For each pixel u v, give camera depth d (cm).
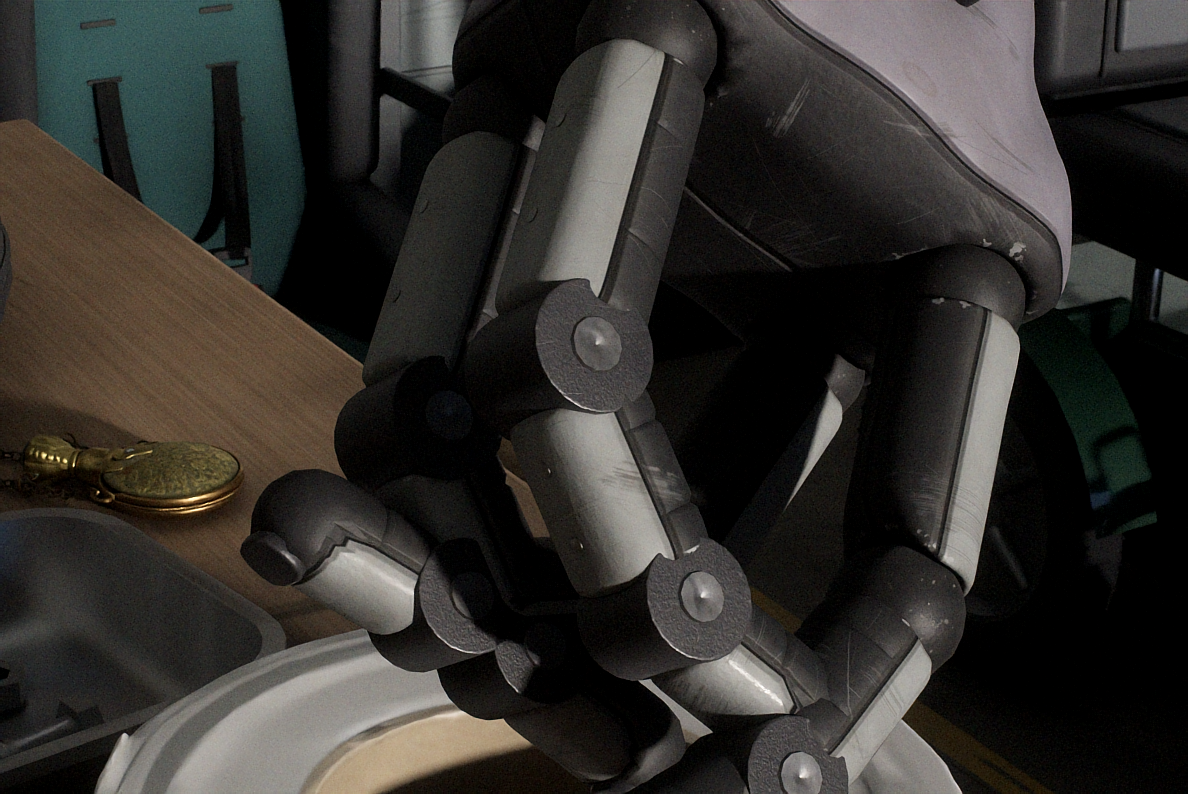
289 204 244.2
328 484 32.2
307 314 243.2
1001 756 210.8
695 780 29.9
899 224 34.3
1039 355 207.9
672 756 34.0
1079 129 211.6
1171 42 218.7
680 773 30.0
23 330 78.5
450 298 33.7
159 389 74.0
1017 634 217.1
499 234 34.3
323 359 76.6
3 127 100.6
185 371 75.4
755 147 34.0
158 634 56.6
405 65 264.4
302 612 60.6
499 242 34.3
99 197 91.8
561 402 29.9
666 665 30.4
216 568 62.8
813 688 30.9
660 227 31.3
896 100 33.4
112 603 58.0
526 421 30.5
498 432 31.2
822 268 35.7
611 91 31.6
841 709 31.0
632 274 30.8
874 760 44.1
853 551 33.6
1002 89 34.6
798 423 36.5
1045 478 210.1
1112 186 206.0
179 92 236.5
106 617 58.2
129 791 42.4
